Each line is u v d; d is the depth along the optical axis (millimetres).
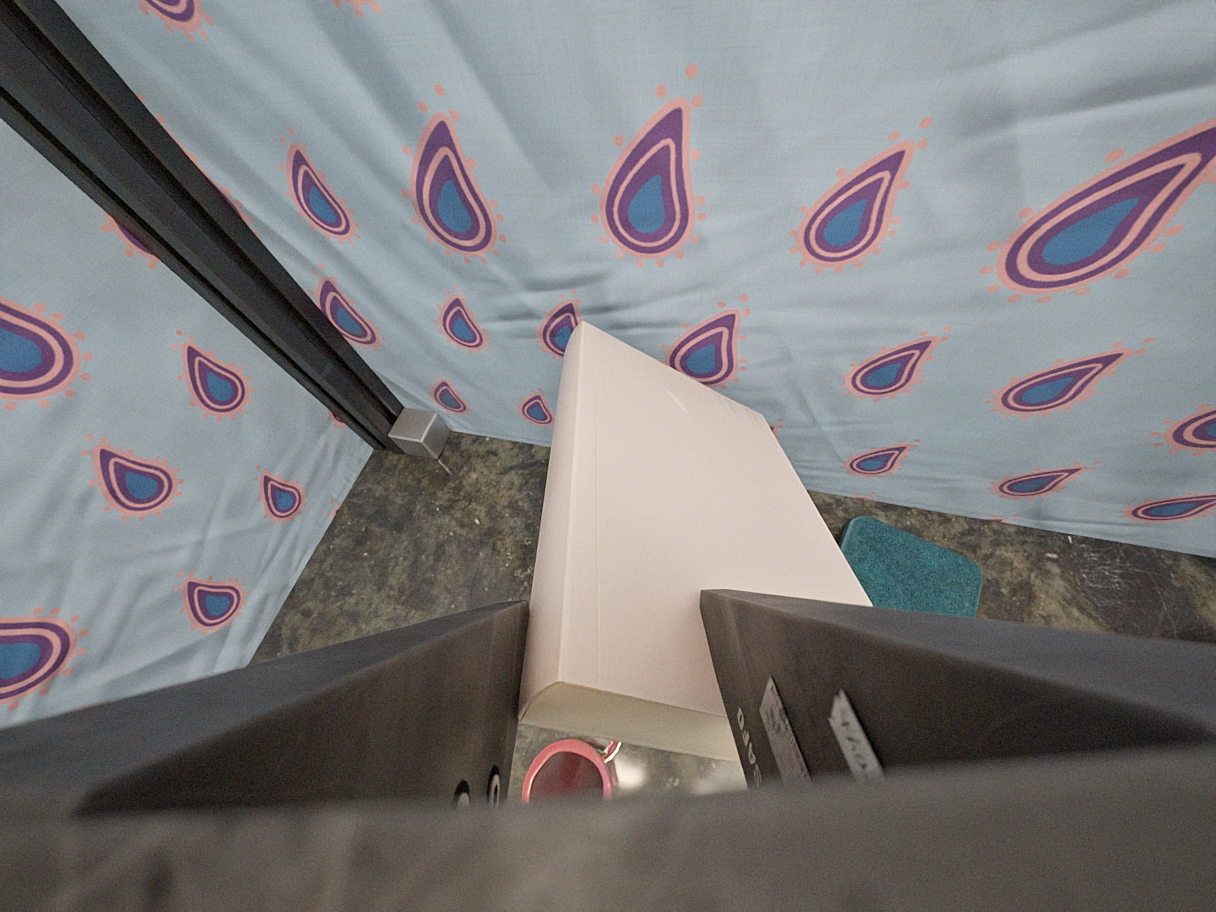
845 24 128
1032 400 230
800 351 242
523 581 361
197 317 278
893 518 352
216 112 203
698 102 154
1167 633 290
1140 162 137
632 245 211
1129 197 145
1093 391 216
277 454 348
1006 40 122
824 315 218
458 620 70
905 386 245
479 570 370
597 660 86
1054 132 136
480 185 203
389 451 447
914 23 124
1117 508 290
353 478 430
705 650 102
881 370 239
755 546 149
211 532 308
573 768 276
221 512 313
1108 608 302
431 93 173
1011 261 173
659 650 95
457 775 55
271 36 169
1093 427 235
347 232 249
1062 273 172
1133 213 149
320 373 331
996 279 181
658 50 144
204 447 295
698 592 116
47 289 213
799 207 176
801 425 299
